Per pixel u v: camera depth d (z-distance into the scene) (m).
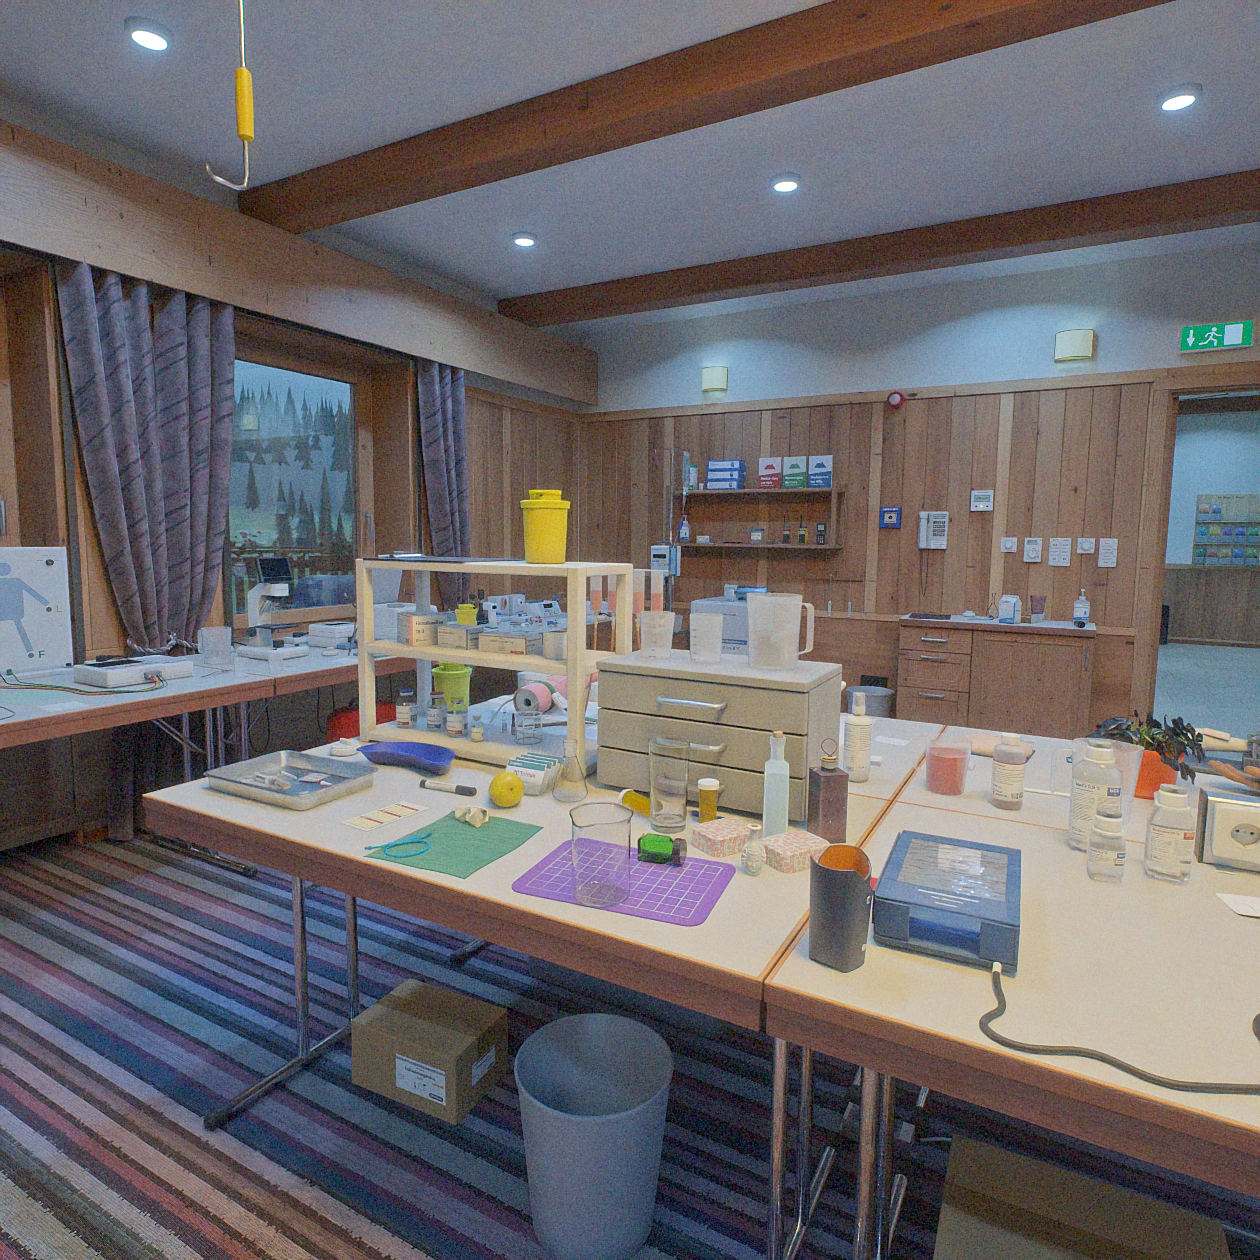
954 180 3.390
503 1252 1.396
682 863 1.253
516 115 2.816
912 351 4.886
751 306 5.276
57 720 2.247
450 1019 1.812
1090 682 4.201
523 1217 1.468
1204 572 9.707
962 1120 1.726
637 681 1.568
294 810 1.493
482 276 4.726
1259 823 1.237
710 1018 1.990
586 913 1.100
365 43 2.488
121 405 3.060
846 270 4.087
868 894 0.957
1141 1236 1.164
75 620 3.078
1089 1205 1.217
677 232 4.006
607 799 1.575
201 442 3.352
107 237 2.959
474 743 1.871
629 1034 1.565
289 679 2.907
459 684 2.219
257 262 3.493
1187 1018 0.873
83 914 2.603
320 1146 1.632
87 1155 1.601
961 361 4.755
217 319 3.418
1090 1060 0.801
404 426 4.601
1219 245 4.096
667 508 5.534
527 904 1.124
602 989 2.148
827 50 2.277
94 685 2.666
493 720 2.232
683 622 5.819
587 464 6.113
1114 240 3.623
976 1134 1.686
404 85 2.719
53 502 3.046
